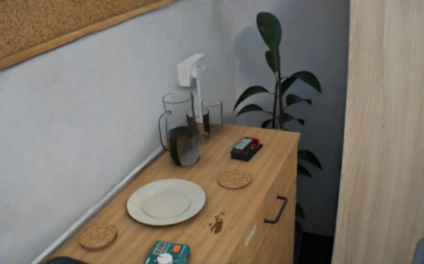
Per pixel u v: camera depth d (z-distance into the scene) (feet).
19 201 2.856
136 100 4.095
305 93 6.048
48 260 2.969
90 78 3.428
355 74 4.198
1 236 2.720
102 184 3.752
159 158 4.290
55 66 3.038
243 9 5.879
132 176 3.937
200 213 3.396
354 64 4.157
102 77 3.571
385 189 4.609
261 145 4.309
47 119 3.034
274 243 4.226
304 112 6.187
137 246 3.075
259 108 5.705
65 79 3.157
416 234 4.674
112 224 3.339
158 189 3.696
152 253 2.860
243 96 5.354
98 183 3.696
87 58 3.358
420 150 4.229
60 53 3.066
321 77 5.835
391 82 4.065
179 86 4.860
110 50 3.620
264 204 3.652
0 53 2.510
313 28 5.572
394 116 4.203
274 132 4.617
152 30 4.188
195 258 2.916
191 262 2.881
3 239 2.738
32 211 2.984
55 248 3.050
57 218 3.245
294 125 6.353
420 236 4.661
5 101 2.647
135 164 4.216
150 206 3.508
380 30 3.890
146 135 4.342
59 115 3.148
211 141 4.542
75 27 3.120
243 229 3.167
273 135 4.554
